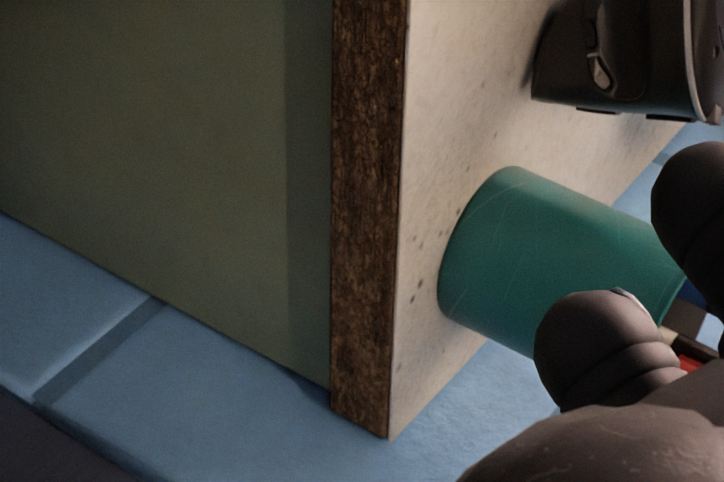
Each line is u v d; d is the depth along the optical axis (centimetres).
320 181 60.5
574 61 59.7
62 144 70.3
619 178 77.6
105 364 69.9
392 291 60.1
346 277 61.2
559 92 60.1
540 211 61.2
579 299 23.1
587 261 59.5
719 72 57.1
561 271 59.7
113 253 72.8
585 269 59.4
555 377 22.9
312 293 64.9
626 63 58.9
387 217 57.7
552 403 68.4
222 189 64.7
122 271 73.2
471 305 62.1
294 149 60.4
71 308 72.4
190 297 70.8
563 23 59.9
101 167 69.4
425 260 60.9
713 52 56.4
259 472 65.2
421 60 53.4
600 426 10.1
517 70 60.9
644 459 9.6
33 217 75.5
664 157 82.4
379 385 63.9
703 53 55.8
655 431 10.0
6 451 66.7
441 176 58.9
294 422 67.4
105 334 71.4
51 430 67.8
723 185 21.5
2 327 71.4
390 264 59.2
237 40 58.9
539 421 10.6
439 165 58.3
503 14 57.6
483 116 59.9
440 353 66.4
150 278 72.0
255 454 65.9
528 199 61.7
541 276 60.0
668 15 56.1
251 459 65.7
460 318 63.4
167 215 68.2
